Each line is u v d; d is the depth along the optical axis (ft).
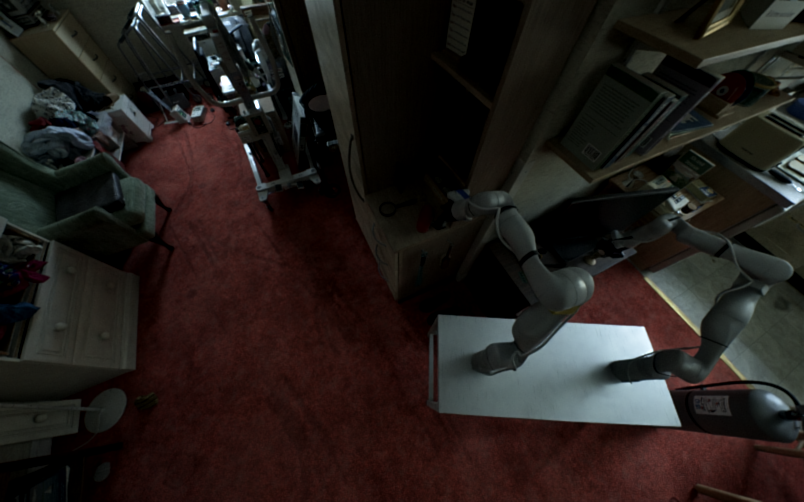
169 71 10.040
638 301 5.884
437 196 3.954
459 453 4.484
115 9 8.097
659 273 6.242
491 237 4.567
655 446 4.491
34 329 3.772
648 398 3.453
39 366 3.765
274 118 7.455
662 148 2.624
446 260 4.370
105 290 5.225
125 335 5.257
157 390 4.967
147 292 6.015
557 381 3.575
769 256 2.455
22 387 3.990
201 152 8.566
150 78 9.613
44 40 6.745
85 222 4.753
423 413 4.795
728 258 2.666
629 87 1.919
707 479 4.230
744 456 4.376
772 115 3.824
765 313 5.709
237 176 7.964
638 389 3.511
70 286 4.557
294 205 7.353
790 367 5.109
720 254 2.717
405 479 4.304
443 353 3.773
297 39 5.738
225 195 7.564
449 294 5.805
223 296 5.966
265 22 8.120
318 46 3.082
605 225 4.084
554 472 4.333
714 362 2.622
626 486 4.216
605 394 3.486
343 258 6.473
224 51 4.660
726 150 4.218
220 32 4.491
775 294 5.946
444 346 3.823
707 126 2.728
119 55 9.022
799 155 4.146
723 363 5.180
